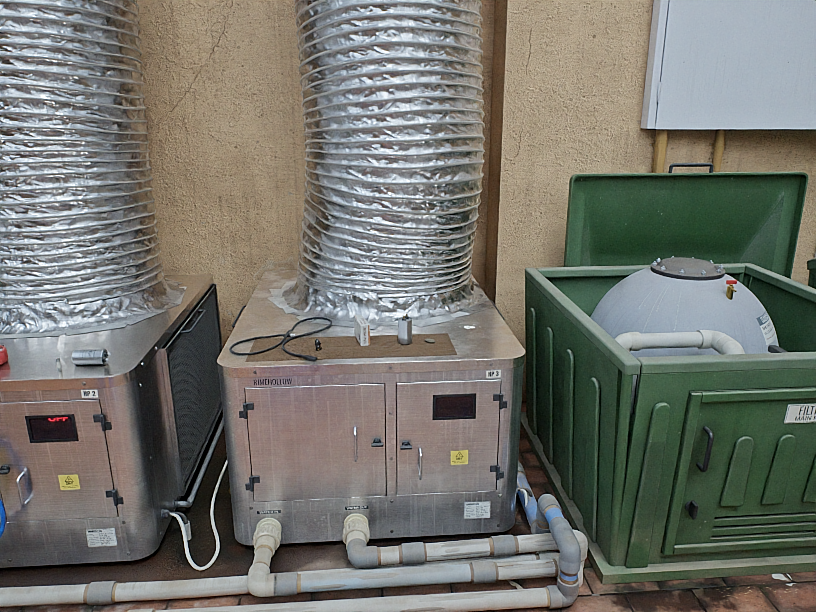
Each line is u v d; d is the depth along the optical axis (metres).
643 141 2.831
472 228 2.468
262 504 2.049
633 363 1.740
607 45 2.697
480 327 2.244
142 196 2.419
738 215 2.883
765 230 2.908
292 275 2.936
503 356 1.983
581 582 1.947
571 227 2.785
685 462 1.847
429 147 2.176
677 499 1.891
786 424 1.846
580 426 2.163
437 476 2.071
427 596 1.825
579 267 2.767
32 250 2.172
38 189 2.128
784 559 2.010
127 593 1.848
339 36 2.116
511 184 2.839
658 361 1.748
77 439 1.880
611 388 1.852
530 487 2.454
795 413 1.832
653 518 1.907
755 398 1.791
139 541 2.013
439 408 2.036
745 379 1.783
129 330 2.216
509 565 1.914
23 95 2.050
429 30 2.103
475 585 1.951
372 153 2.153
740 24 2.622
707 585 1.951
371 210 2.214
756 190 2.809
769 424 1.840
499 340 2.119
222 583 1.888
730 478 1.882
